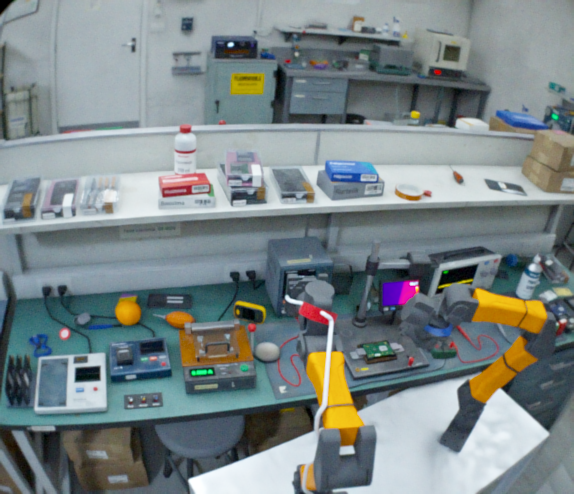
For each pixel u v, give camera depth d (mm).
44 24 3811
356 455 798
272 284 1630
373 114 5346
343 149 1639
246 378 1321
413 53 4808
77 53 4110
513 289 1874
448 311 1088
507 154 1838
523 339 1166
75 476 1777
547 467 1992
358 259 1845
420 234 1935
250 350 1395
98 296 1606
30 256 1521
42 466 1273
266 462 1191
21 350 1345
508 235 2058
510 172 1809
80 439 1603
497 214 1997
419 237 1942
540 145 1675
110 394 1268
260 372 1405
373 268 1466
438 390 1448
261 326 1568
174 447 1488
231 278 1729
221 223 1666
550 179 1657
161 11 4114
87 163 1418
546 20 3790
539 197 1641
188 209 1312
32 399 1191
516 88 4466
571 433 2169
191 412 1256
